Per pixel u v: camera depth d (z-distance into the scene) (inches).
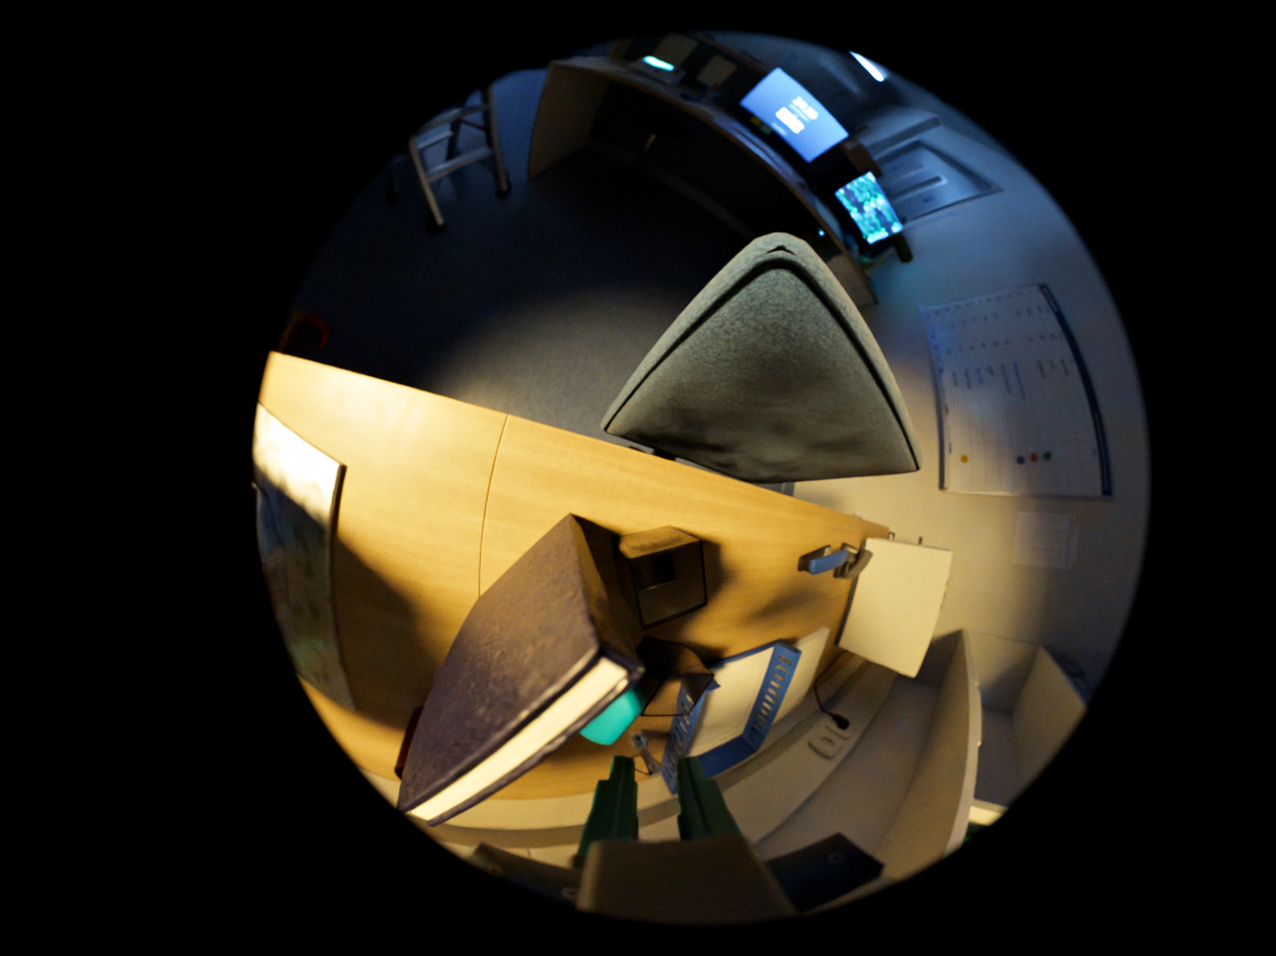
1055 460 12.12
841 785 9.00
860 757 11.86
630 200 33.89
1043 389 13.30
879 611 21.67
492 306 23.99
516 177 17.69
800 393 7.94
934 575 17.66
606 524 9.81
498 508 7.25
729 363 6.97
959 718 6.96
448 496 6.04
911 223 31.85
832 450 11.97
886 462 11.18
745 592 14.65
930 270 29.81
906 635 17.93
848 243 31.95
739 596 14.36
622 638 2.36
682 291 43.73
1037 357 13.30
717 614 13.39
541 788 5.67
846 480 47.26
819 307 4.35
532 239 24.87
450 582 5.86
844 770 10.72
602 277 33.90
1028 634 10.61
